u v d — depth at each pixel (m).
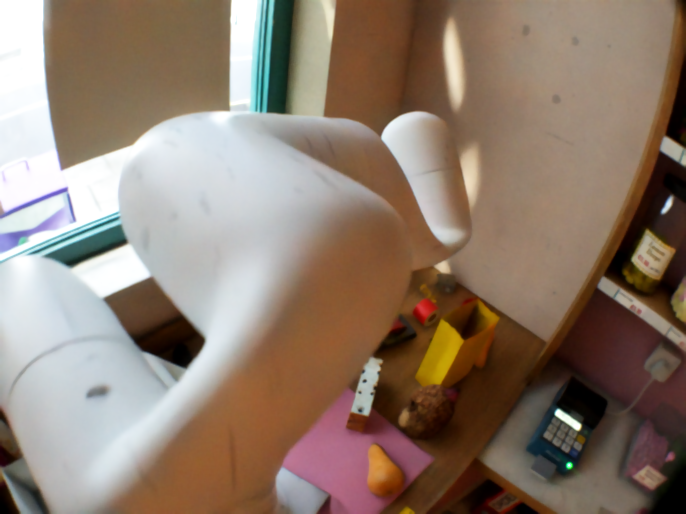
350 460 0.649
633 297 0.568
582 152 0.714
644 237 0.553
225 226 0.118
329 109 0.861
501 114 0.838
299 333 0.104
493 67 0.804
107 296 0.656
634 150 0.612
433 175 0.347
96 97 0.617
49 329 0.121
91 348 0.126
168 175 0.135
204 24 0.701
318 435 0.690
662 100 0.429
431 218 0.351
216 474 0.095
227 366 0.096
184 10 0.651
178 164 0.136
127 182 0.150
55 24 0.473
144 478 0.083
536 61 0.717
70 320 0.131
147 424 0.092
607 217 0.712
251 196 0.120
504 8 0.715
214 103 0.826
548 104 0.737
